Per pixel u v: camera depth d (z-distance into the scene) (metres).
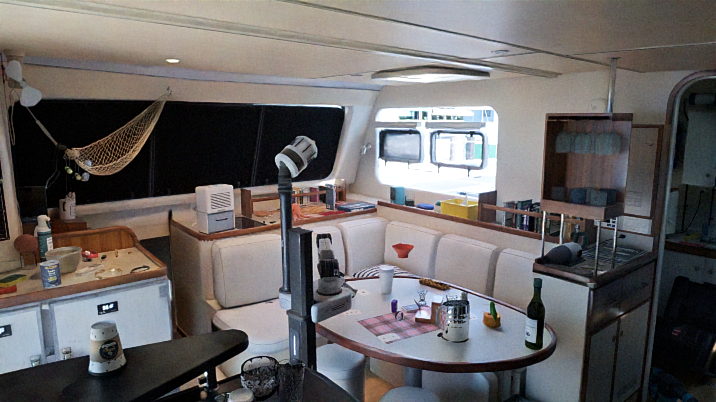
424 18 1.392
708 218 3.703
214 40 1.971
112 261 2.564
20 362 2.016
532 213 3.011
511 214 3.287
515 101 3.222
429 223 3.684
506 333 2.139
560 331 2.319
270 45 2.081
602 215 2.155
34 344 2.041
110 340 1.103
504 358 1.919
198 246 3.268
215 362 1.190
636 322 2.562
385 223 3.970
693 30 1.426
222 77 3.354
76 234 2.639
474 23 1.441
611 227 2.696
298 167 2.025
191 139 3.557
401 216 3.927
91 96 2.953
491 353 1.961
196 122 3.514
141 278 2.312
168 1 1.338
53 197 3.174
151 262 2.544
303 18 1.536
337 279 2.088
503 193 3.381
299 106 3.980
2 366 1.977
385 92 4.233
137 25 1.678
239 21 1.594
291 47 2.128
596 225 2.772
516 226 3.153
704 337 2.898
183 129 3.481
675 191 3.575
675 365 3.193
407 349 2.001
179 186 3.691
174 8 1.421
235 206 4.076
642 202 2.543
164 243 3.889
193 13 1.484
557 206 2.323
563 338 2.310
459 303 2.143
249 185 4.084
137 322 2.301
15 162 2.934
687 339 2.955
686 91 3.737
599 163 2.339
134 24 1.661
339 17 1.514
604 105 2.727
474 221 3.337
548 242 2.907
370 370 3.179
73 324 2.127
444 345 2.033
